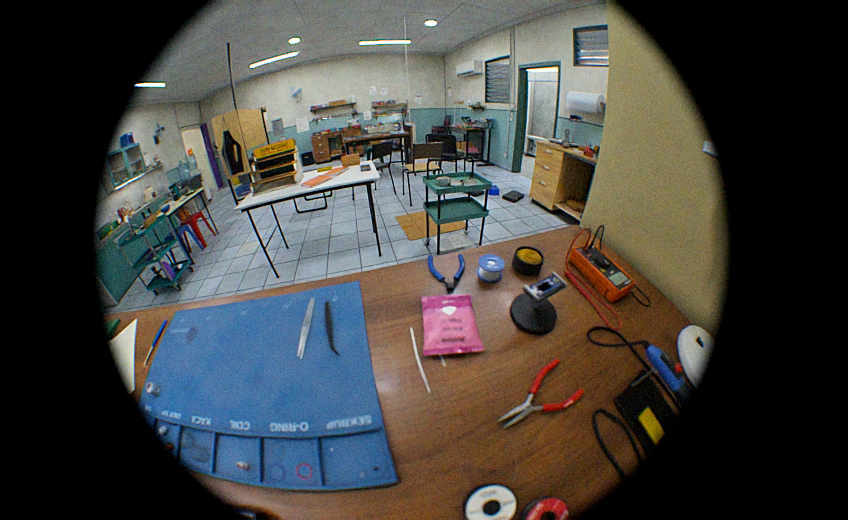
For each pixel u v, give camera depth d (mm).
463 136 5286
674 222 263
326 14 1982
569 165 2056
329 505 115
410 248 1968
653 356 144
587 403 184
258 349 280
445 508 117
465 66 3903
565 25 1535
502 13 2066
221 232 2552
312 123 5188
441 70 5186
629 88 271
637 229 371
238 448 146
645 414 124
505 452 163
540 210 2514
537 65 2370
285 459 152
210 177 4734
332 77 4622
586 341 262
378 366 273
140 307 1223
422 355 286
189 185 3184
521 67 2694
